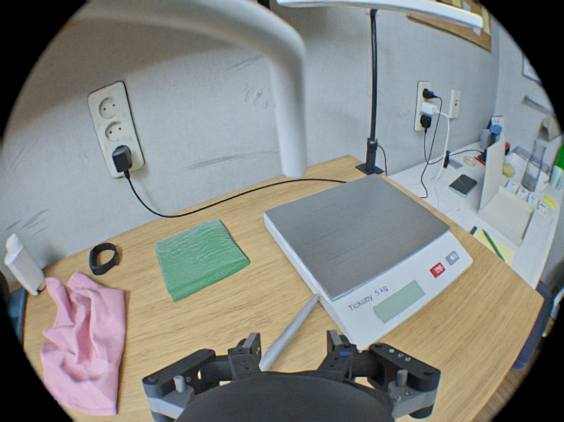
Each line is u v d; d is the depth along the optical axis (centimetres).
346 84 56.2
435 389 8.0
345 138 65.0
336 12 44.1
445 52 64.7
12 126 24.2
